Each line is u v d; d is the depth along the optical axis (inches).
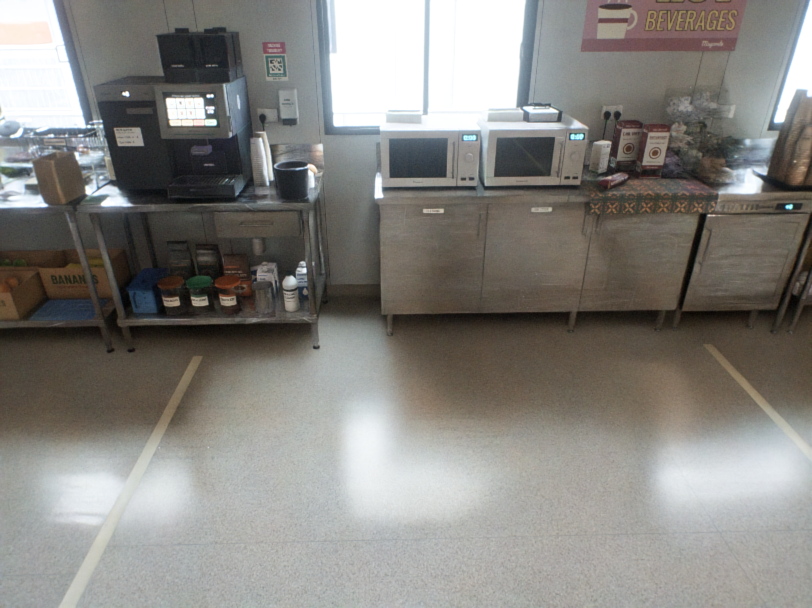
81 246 116.15
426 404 111.27
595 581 77.22
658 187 119.37
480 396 113.45
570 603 74.42
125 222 136.64
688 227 120.45
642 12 120.56
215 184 111.24
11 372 121.52
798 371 120.60
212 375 120.22
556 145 115.38
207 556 80.96
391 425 105.80
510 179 118.52
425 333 135.05
